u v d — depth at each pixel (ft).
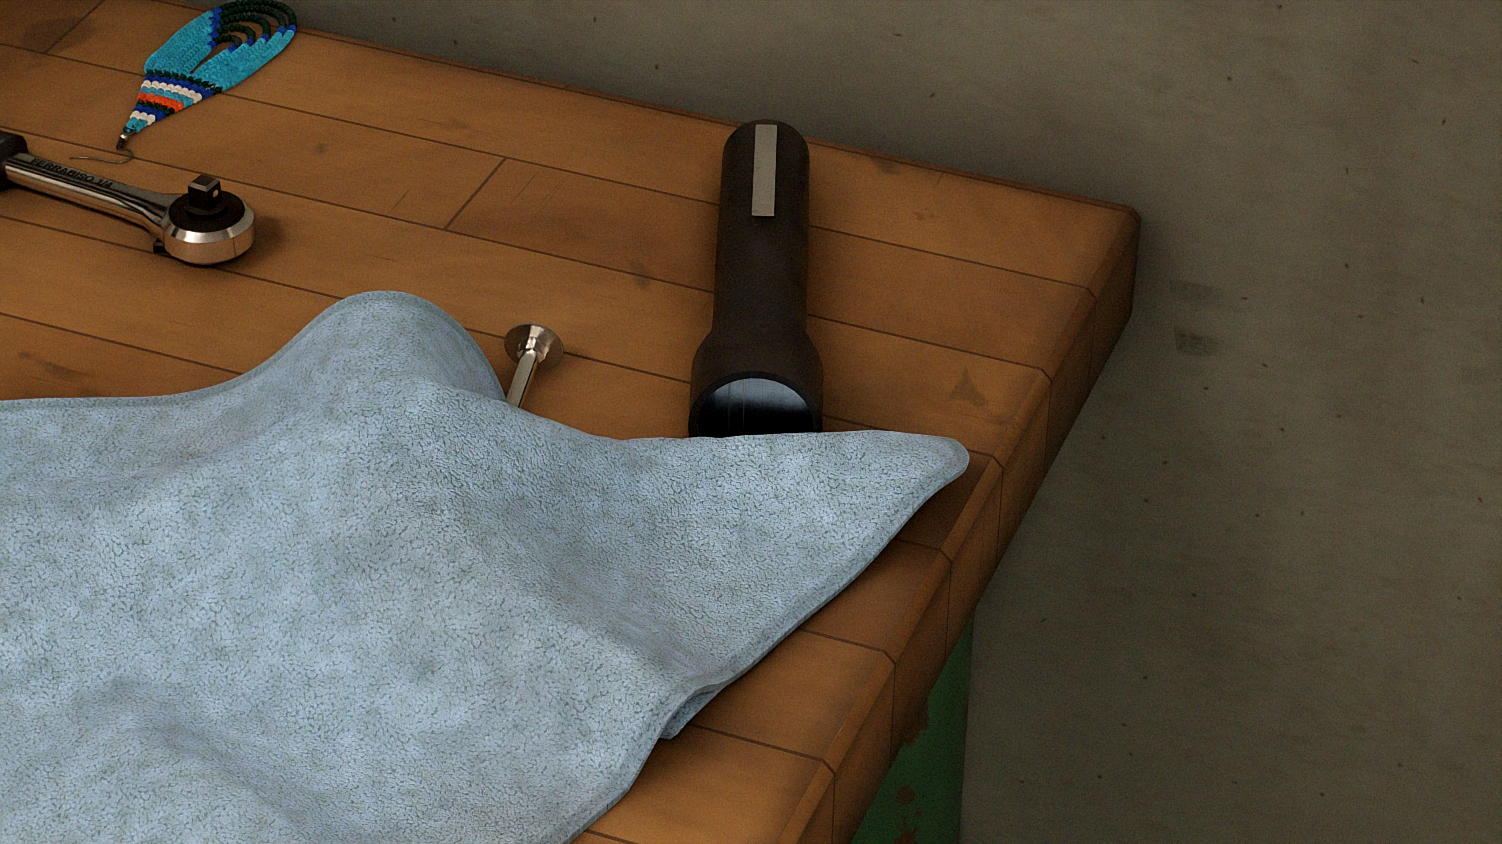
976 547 2.818
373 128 3.256
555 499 2.646
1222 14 3.060
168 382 2.913
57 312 2.996
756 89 3.300
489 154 3.220
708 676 2.553
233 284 3.036
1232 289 3.223
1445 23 2.982
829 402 2.901
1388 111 3.052
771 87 3.292
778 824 2.474
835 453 2.746
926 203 3.160
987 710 3.645
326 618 2.554
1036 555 3.498
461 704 2.530
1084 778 3.647
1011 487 2.894
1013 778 3.687
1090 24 3.118
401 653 2.537
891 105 3.251
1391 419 3.238
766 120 3.126
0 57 3.356
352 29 3.447
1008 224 3.132
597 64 3.355
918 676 2.724
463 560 2.547
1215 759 3.562
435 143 3.235
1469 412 3.200
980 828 3.748
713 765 2.525
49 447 2.764
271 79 3.328
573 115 3.280
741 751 2.538
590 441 2.706
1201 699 3.523
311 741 2.524
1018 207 3.156
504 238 3.102
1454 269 3.119
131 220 3.076
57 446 2.765
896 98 3.244
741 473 2.737
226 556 2.592
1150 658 3.518
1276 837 3.591
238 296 3.020
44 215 3.124
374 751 2.519
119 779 2.449
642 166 3.206
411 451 2.596
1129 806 3.646
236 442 2.644
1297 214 3.149
